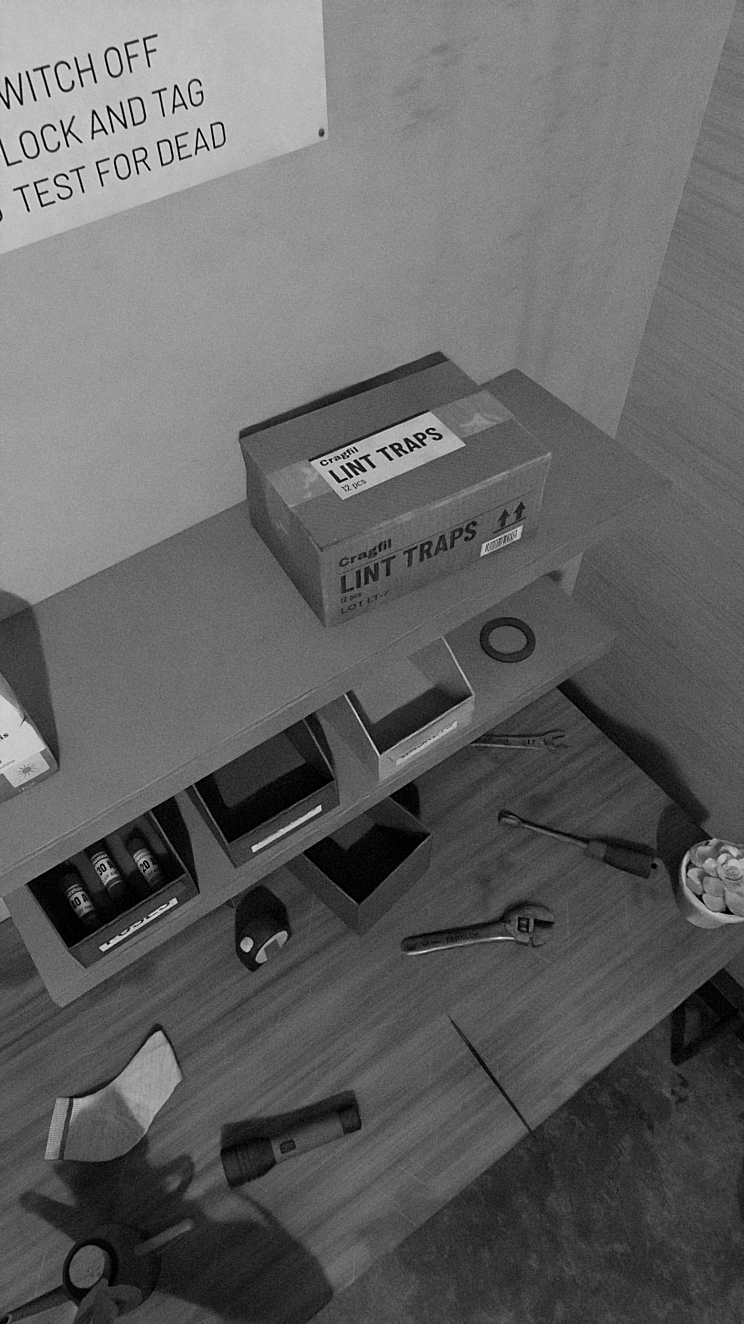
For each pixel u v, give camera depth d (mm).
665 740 1552
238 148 638
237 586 833
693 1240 1675
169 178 623
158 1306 930
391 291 824
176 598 826
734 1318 1605
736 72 861
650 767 1638
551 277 945
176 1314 925
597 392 1158
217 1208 981
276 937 1099
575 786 1275
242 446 788
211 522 884
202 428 804
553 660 1102
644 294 1068
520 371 1012
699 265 1005
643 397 1182
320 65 631
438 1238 1690
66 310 648
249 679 770
